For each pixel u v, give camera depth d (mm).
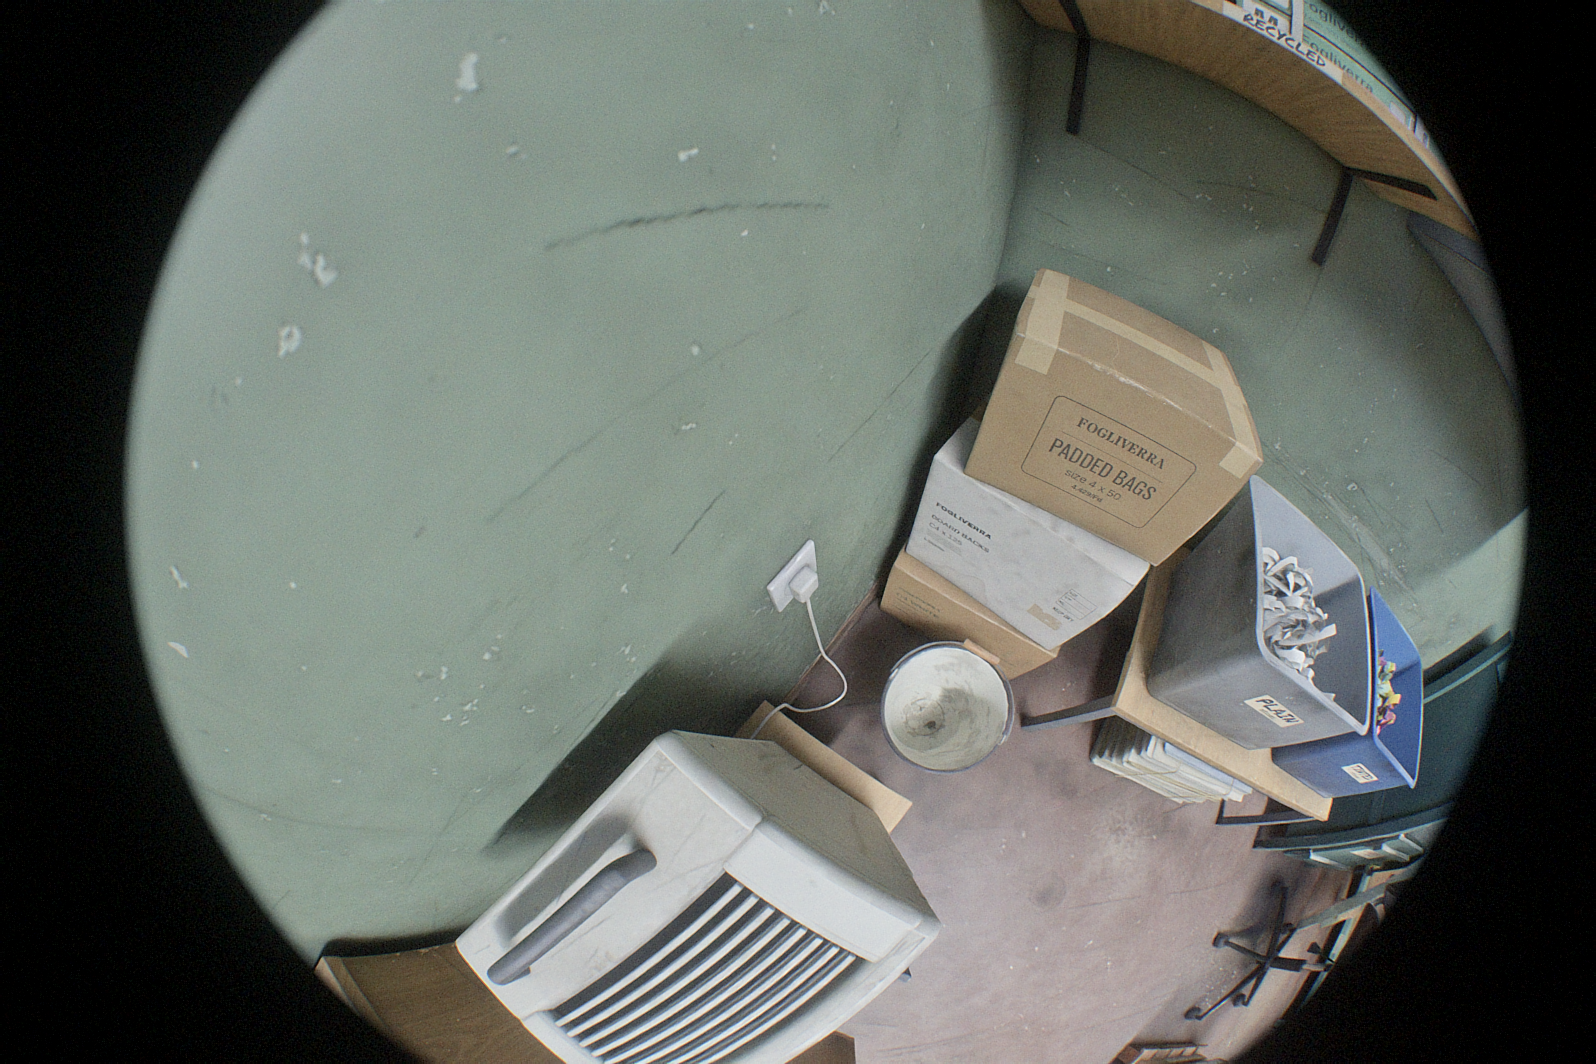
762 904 155
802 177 194
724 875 167
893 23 144
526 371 134
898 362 458
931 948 520
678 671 383
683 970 116
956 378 729
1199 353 393
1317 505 378
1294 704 248
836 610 860
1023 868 634
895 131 224
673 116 114
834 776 580
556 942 88
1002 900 585
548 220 106
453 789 155
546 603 198
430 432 106
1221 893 352
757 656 573
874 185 247
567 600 212
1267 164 172
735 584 397
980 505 611
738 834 176
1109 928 439
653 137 116
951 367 662
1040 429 456
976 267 521
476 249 89
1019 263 593
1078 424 417
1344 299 182
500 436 136
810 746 614
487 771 185
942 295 466
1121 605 965
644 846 165
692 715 477
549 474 168
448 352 99
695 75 105
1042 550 572
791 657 751
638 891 144
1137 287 474
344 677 81
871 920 139
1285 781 295
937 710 928
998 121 331
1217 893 360
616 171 115
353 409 71
